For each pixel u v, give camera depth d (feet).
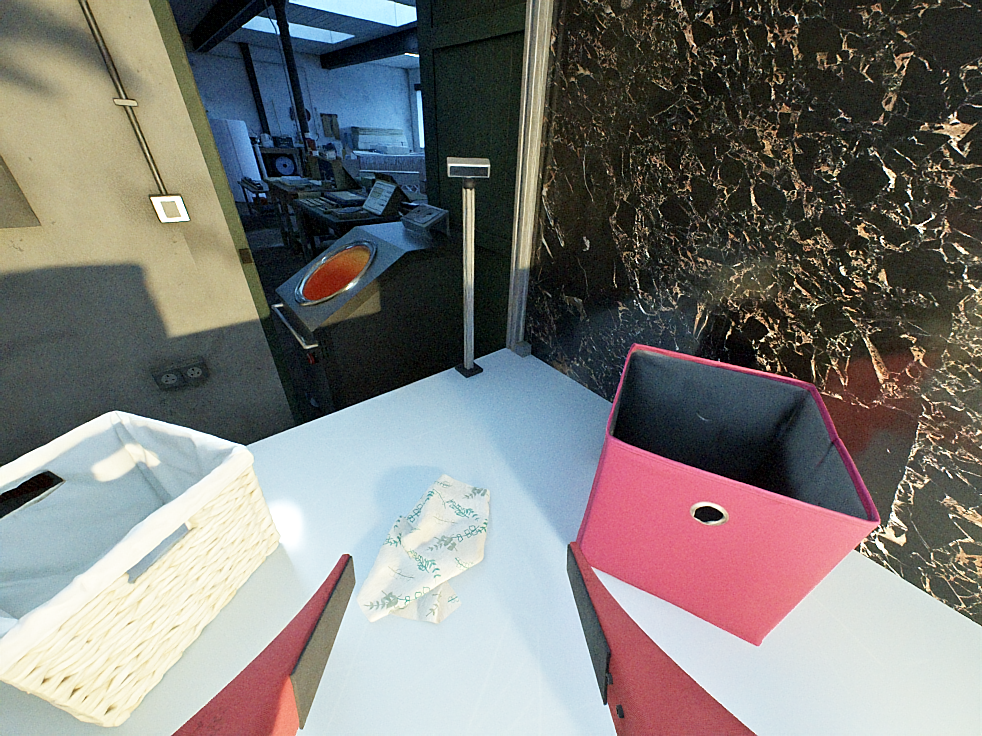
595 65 2.382
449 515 2.156
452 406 3.043
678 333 2.511
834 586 1.935
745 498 1.334
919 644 1.732
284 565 1.901
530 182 3.031
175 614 1.502
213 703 0.332
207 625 1.667
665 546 1.628
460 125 5.663
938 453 1.730
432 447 2.642
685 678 0.346
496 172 5.379
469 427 2.836
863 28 1.514
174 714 1.421
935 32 1.391
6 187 3.653
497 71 4.793
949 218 1.495
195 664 1.550
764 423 2.067
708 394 2.122
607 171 2.541
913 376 1.712
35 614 1.086
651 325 2.648
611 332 2.939
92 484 1.777
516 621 1.727
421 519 2.033
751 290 2.099
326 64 32.313
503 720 1.439
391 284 5.544
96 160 4.021
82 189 4.047
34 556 1.596
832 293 1.836
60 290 4.268
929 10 1.387
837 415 1.976
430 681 1.530
